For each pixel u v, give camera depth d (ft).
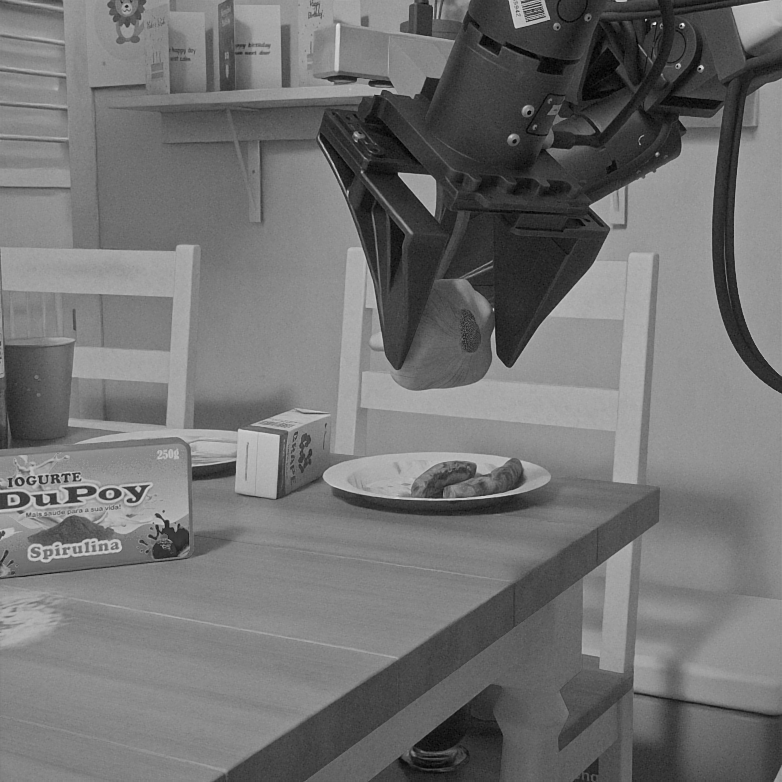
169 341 8.272
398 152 2.063
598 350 6.923
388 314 2.060
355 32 2.144
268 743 1.845
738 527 6.689
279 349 7.884
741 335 2.663
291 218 7.724
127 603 2.480
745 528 6.672
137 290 6.299
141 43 7.993
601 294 4.860
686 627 6.000
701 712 5.536
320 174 7.591
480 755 4.089
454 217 2.819
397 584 2.594
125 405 8.511
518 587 2.631
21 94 12.642
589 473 7.038
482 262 2.714
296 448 3.457
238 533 2.996
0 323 3.820
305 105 7.426
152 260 6.266
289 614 2.410
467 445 7.365
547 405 4.980
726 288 2.640
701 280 6.615
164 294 6.245
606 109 2.732
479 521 3.097
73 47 8.288
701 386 6.685
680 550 6.851
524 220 1.983
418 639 2.271
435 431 7.450
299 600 2.494
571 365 7.007
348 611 2.426
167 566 2.729
